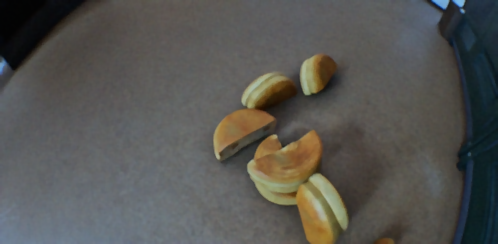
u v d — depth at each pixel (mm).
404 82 440
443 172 302
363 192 295
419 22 706
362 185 301
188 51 480
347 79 432
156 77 432
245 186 304
